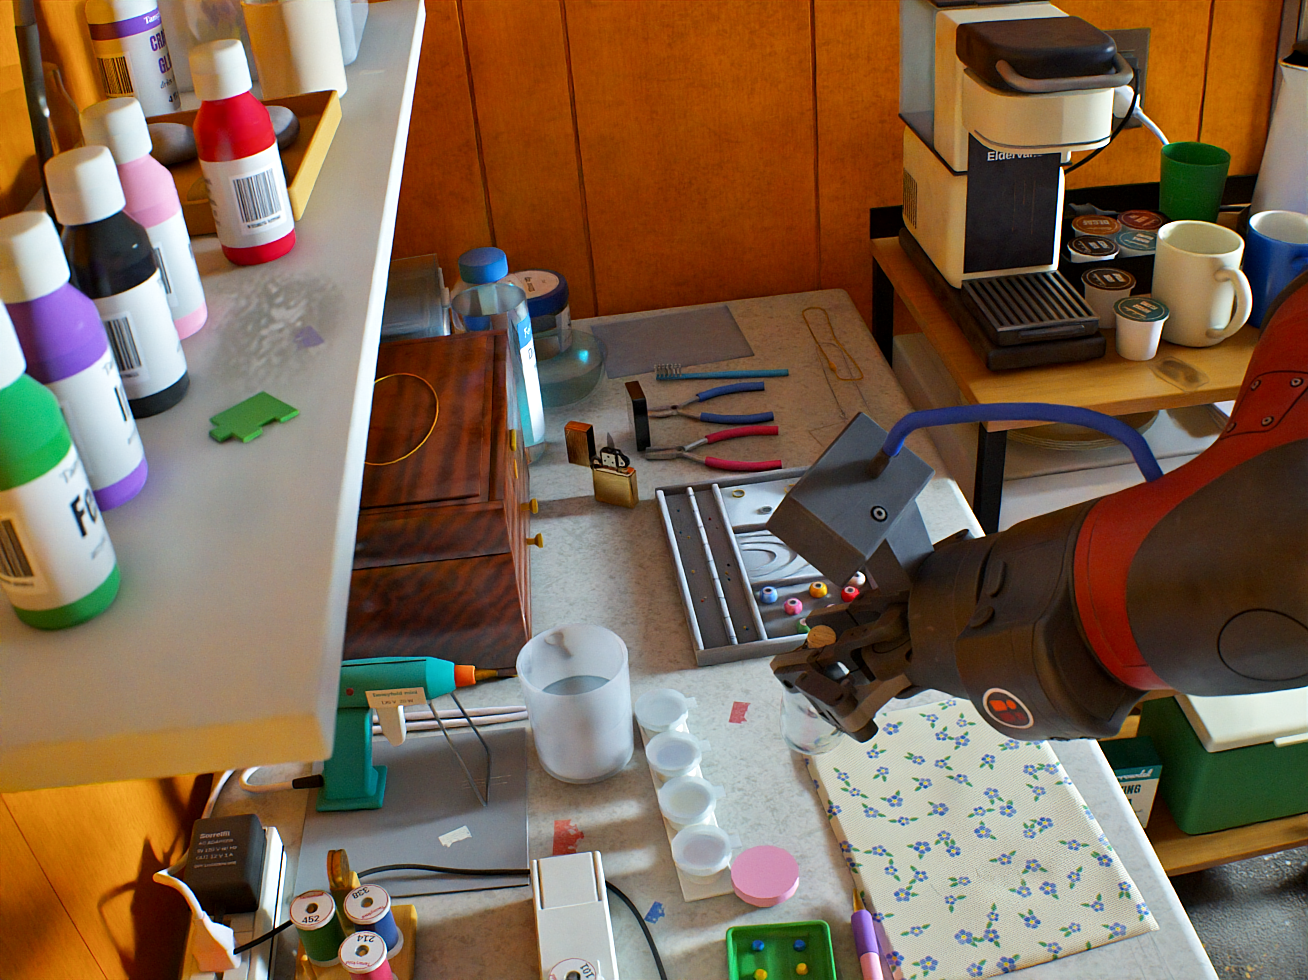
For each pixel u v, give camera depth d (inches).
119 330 17.65
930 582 22.62
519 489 39.68
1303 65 48.66
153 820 30.79
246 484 16.80
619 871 30.90
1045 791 31.64
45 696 13.55
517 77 50.09
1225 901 60.87
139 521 16.28
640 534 42.29
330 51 30.31
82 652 14.14
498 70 49.85
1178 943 27.42
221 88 21.12
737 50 50.41
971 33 40.49
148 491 16.87
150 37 29.06
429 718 35.85
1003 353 43.70
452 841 31.98
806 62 50.96
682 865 30.14
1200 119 54.00
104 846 27.38
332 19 30.12
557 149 51.95
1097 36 39.21
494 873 30.92
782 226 54.91
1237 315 42.42
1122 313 43.72
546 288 51.48
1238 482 17.18
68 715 13.27
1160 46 51.87
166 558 15.55
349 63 34.08
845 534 22.28
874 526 22.51
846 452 23.15
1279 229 45.65
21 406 13.23
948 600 22.03
